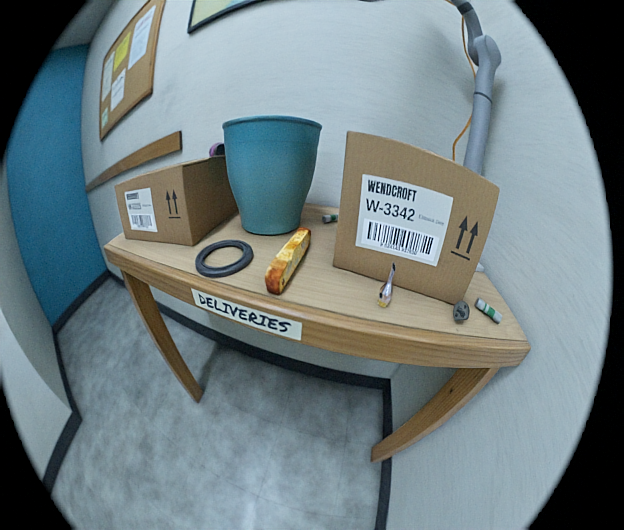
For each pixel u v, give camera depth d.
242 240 0.293
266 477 0.492
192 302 0.220
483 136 0.179
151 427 0.517
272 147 0.219
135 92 0.373
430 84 0.249
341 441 0.622
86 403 0.389
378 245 0.205
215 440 0.576
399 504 0.283
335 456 0.571
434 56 0.200
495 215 0.237
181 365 0.583
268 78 0.349
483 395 0.198
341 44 0.266
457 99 0.235
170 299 0.956
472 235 0.145
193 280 0.204
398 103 0.307
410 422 0.387
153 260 0.235
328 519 0.361
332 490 0.457
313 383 0.848
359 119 0.357
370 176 0.175
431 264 0.184
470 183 0.125
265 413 0.713
